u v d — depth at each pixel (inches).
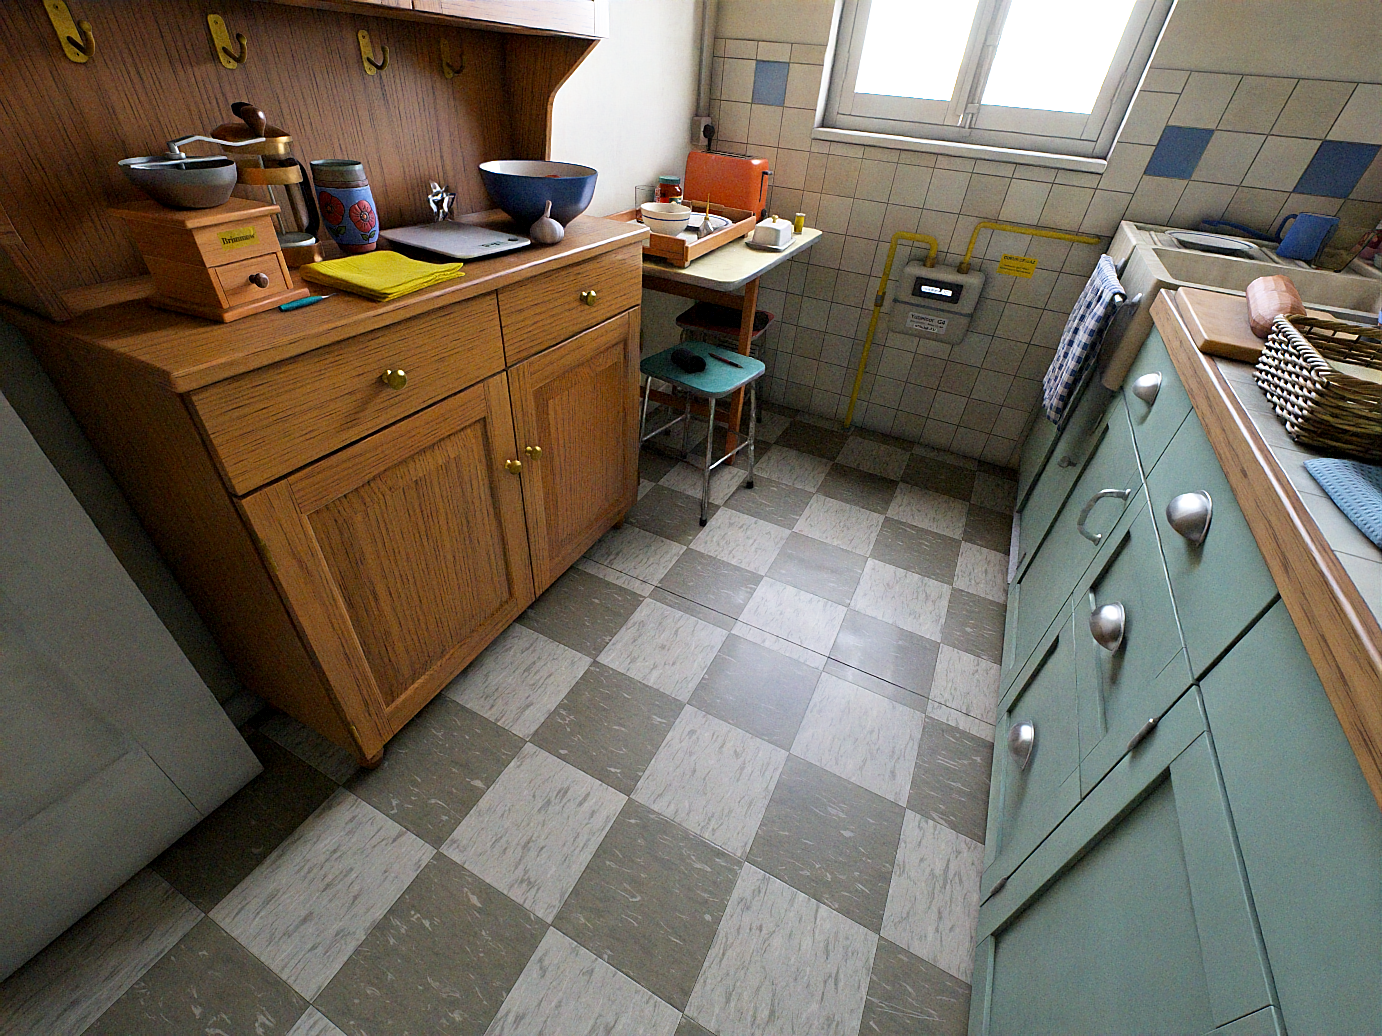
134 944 36.27
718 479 82.52
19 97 26.86
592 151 64.43
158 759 37.72
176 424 26.93
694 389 64.31
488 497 45.59
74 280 30.45
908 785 48.20
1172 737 23.52
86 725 33.78
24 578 28.87
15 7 25.94
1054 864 29.55
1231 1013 16.17
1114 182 68.30
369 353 32.14
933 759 50.25
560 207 45.72
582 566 66.31
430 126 45.30
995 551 73.94
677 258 57.78
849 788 47.64
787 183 83.86
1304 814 16.25
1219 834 19.06
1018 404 85.36
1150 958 20.65
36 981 34.56
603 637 58.33
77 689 32.66
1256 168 62.69
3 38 25.92
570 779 46.57
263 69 34.69
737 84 80.25
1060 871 28.99
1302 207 62.67
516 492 48.26
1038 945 28.88
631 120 68.71
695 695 53.68
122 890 38.48
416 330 34.38
